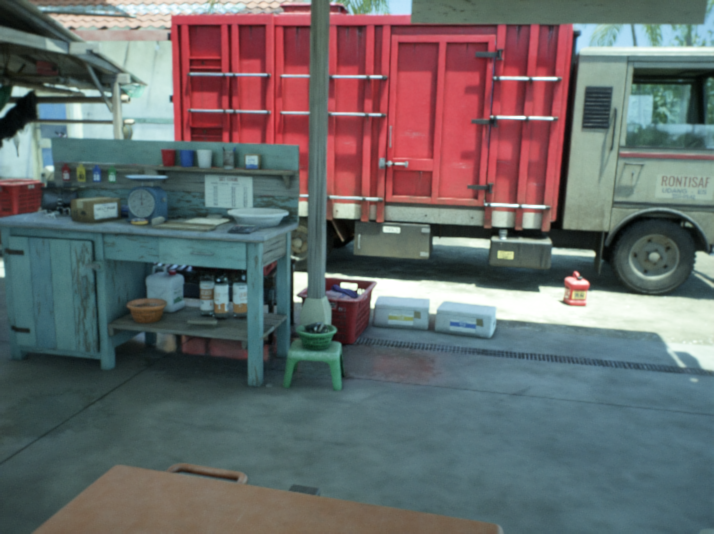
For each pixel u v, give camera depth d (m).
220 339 4.252
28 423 2.971
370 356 4.007
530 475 2.637
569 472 2.670
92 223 3.550
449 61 5.667
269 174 3.804
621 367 3.967
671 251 5.746
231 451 2.765
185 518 0.728
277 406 3.234
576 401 3.403
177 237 3.373
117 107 8.392
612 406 3.352
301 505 0.760
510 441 2.930
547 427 3.084
